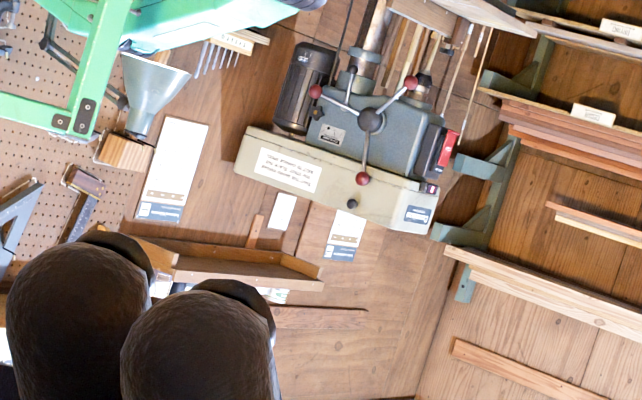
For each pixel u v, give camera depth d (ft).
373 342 16.139
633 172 15.734
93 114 5.467
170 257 11.306
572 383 16.608
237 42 11.444
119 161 10.658
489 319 17.209
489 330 17.196
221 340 0.413
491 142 17.219
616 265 16.470
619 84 16.656
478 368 17.223
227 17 6.106
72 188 10.648
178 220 12.068
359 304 15.536
